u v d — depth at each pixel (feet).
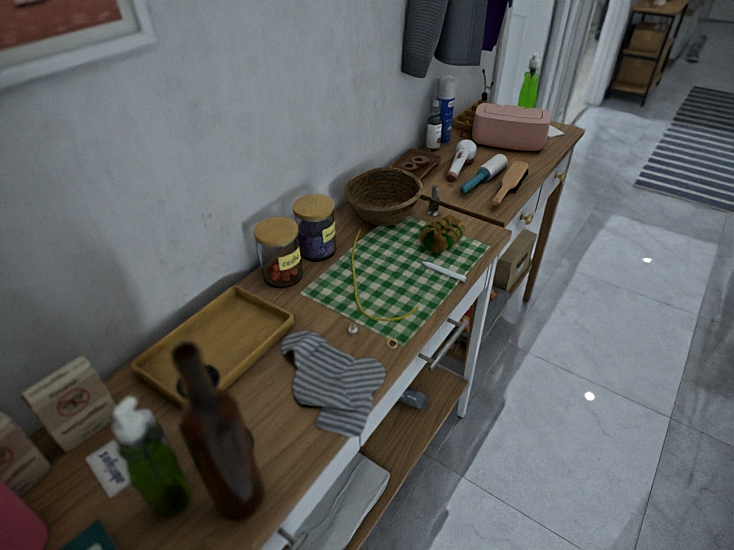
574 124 11.803
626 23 11.895
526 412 5.797
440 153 5.119
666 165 10.225
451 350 5.613
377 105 4.348
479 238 4.001
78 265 2.589
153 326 3.165
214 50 2.785
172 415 2.764
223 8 2.734
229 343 3.138
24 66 2.019
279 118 3.407
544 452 5.413
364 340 3.177
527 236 6.306
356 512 4.158
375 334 3.216
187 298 3.320
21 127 2.139
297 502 2.463
